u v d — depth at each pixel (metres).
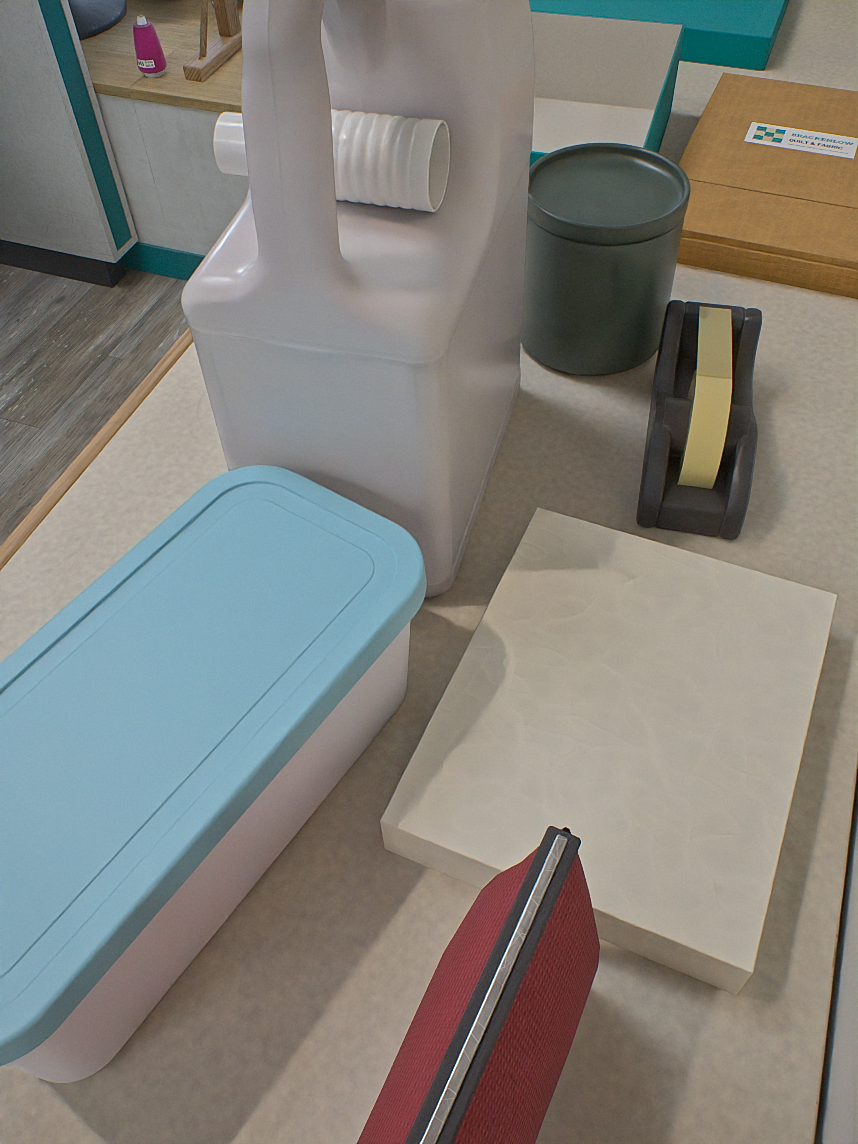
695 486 0.545
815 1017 0.388
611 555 0.505
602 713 0.445
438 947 0.410
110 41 2.123
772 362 0.645
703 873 0.396
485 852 0.405
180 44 2.101
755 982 0.397
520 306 0.570
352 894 0.426
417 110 0.413
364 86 0.411
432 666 0.500
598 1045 0.384
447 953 0.345
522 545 0.511
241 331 0.409
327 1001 0.398
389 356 0.397
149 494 0.586
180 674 0.382
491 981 0.292
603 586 0.492
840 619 0.511
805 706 0.444
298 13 0.318
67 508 0.581
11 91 1.956
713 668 0.459
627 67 0.849
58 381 2.093
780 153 0.762
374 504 0.472
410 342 0.388
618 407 0.622
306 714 0.368
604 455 0.595
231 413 0.450
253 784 0.355
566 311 0.604
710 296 0.694
